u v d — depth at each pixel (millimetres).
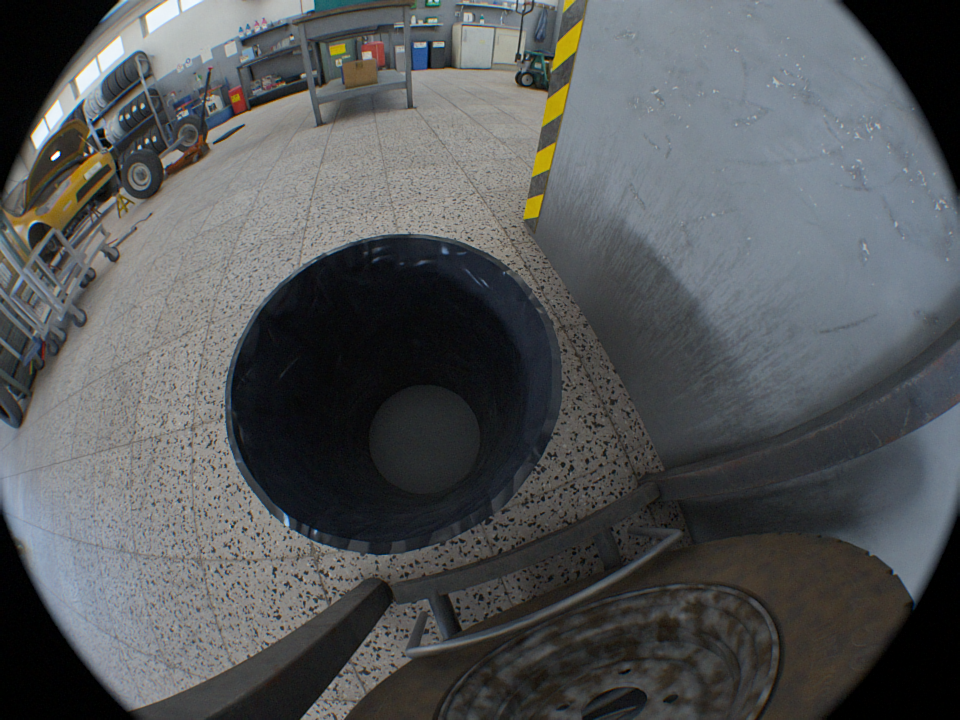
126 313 549
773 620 67
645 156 324
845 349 131
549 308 636
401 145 1109
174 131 1268
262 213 810
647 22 176
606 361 575
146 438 376
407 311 352
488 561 332
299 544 355
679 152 267
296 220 777
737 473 236
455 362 425
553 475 454
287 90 2873
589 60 312
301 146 1181
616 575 234
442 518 163
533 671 179
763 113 132
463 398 498
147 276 647
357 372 387
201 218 831
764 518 235
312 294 260
